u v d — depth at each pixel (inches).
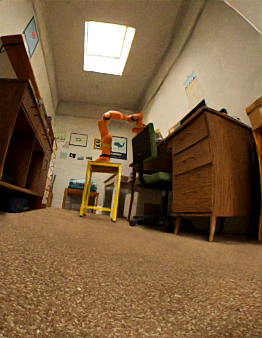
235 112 29.41
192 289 5.55
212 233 19.38
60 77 129.44
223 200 19.68
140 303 5.43
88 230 30.26
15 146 43.44
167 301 5.08
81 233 25.83
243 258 7.01
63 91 147.91
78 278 8.61
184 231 38.02
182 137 32.87
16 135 44.34
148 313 4.42
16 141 43.82
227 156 21.64
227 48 25.23
